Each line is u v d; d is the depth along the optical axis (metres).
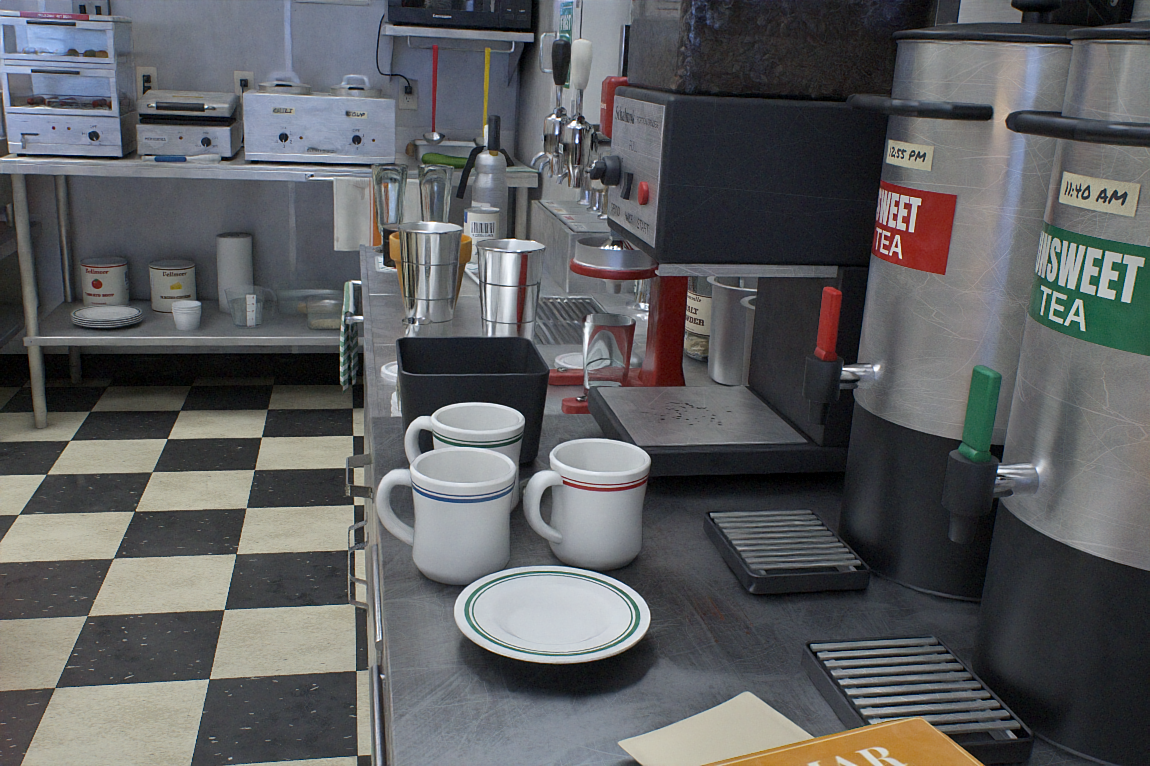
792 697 0.747
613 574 0.910
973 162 0.809
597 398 1.238
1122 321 0.631
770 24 0.992
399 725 0.694
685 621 0.840
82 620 2.558
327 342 3.851
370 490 1.485
